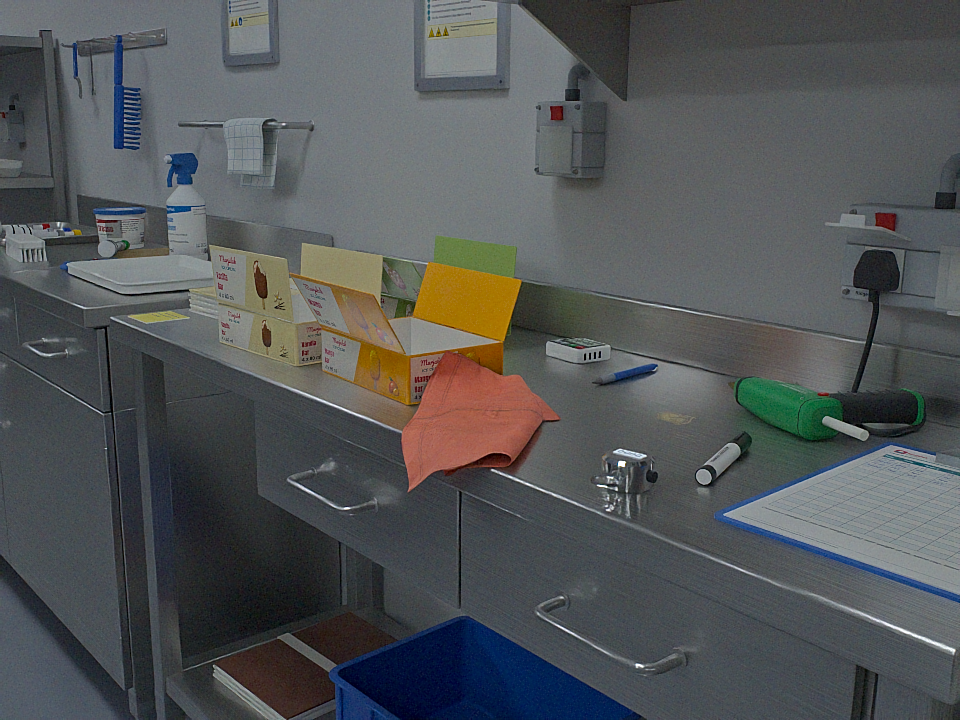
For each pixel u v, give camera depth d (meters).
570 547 0.949
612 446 1.050
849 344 1.215
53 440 2.121
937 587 0.726
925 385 1.149
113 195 3.027
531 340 1.569
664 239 1.443
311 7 2.061
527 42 1.599
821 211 1.248
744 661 0.809
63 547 2.172
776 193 1.293
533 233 1.649
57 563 2.224
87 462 1.970
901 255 1.125
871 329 1.149
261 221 2.347
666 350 1.434
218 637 2.105
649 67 1.421
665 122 1.413
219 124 2.270
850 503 0.885
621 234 1.504
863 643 0.694
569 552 0.951
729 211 1.351
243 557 2.110
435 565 1.124
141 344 1.628
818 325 1.273
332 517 1.286
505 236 1.703
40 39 3.177
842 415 1.076
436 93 1.791
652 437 1.082
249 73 2.294
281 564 2.174
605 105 1.489
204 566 2.054
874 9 1.161
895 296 1.137
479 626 1.700
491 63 1.664
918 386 1.156
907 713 0.703
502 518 1.021
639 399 1.234
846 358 1.220
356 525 1.243
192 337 1.561
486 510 1.040
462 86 1.717
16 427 2.328
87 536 2.034
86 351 1.885
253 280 1.417
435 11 1.756
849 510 0.869
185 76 2.546
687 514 0.867
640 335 1.468
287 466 1.360
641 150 1.452
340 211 2.083
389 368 1.216
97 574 2.018
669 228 1.433
